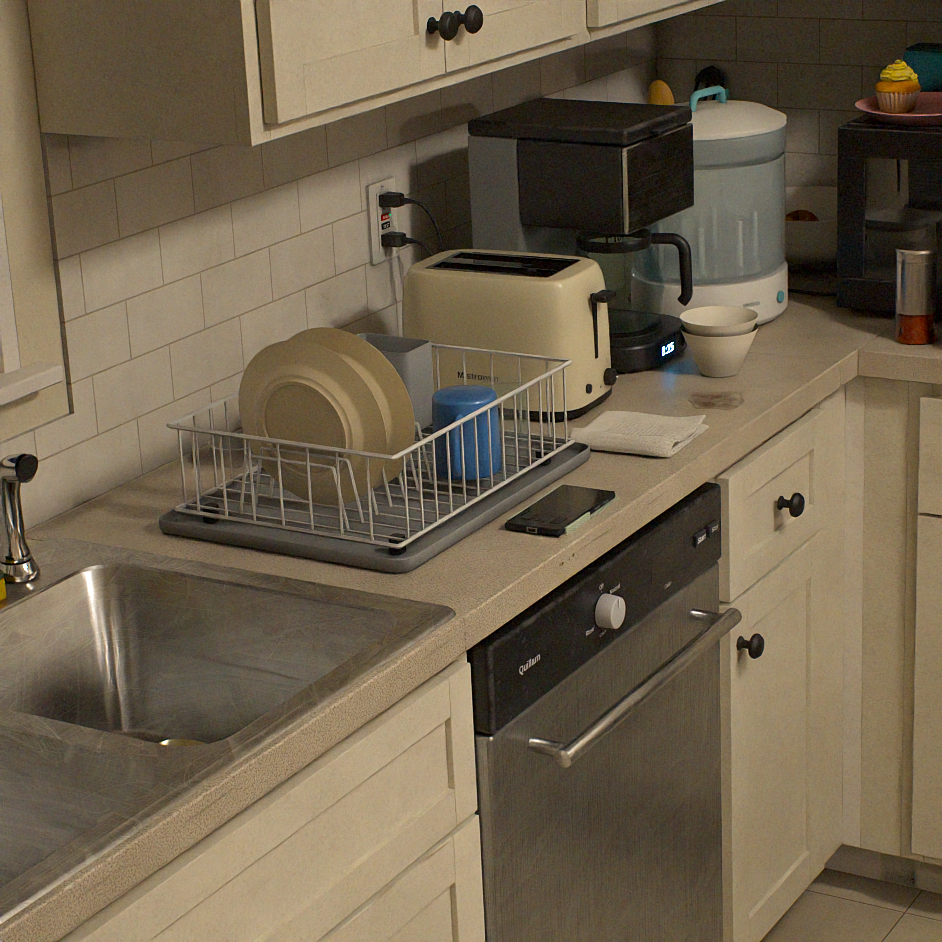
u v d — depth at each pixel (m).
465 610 2.409
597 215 3.146
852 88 3.825
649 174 3.158
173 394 2.922
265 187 3.037
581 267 3.030
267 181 3.040
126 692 2.619
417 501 2.737
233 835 2.093
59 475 2.748
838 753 3.521
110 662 2.608
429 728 2.380
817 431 3.219
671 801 2.939
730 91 3.939
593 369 3.039
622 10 3.175
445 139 3.416
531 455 2.884
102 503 2.791
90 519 2.737
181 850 2.007
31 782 2.173
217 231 2.959
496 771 2.515
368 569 2.536
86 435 2.783
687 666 2.929
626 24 3.234
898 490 3.354
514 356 2.862
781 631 3.218
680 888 3.000
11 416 2.673
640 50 3.933
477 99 3.482
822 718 3.382
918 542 3.340
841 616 3.456
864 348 3.292
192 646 2.561
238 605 2.512
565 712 2.644
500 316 2.997
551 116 3.210
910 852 3.528
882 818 3.536
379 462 2.593
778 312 3.439
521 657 2.524
